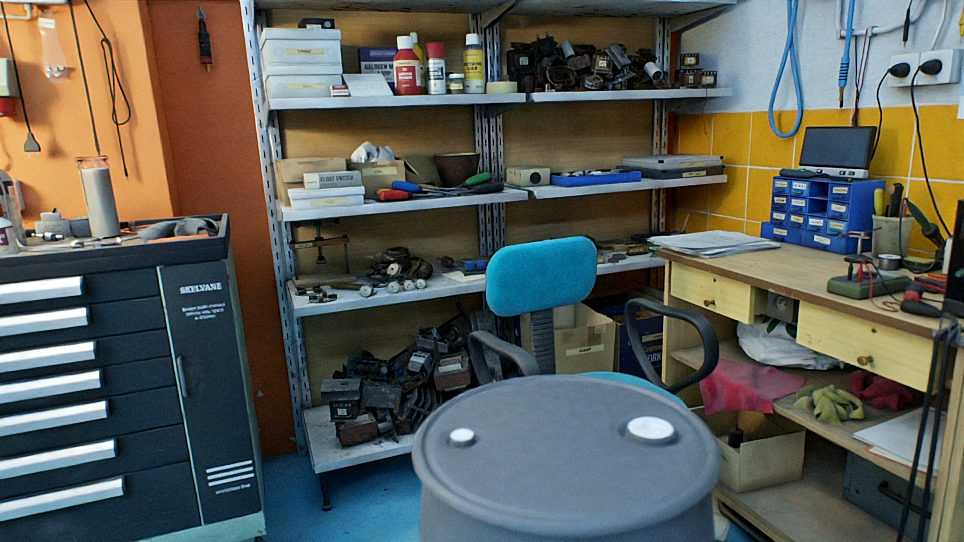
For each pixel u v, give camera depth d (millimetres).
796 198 1915
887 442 1416
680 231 2433
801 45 2062
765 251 1869
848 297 1379
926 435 1441
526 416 1041
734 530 1853
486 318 2299
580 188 2136
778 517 1700
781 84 2157
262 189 2155
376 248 2318
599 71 2230
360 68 2045
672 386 1628
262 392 2308
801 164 1969
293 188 1905
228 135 2080
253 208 2158
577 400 1093
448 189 2050
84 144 1753
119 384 1463
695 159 2307
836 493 1795
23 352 1362
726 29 2364
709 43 2457
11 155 1697
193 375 1516
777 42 2151
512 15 2316
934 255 1735
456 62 2277
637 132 2619
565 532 756
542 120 2450
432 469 901
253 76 2029
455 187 2072
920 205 1754
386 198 1910
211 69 2020
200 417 1544
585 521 762
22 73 1668
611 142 2584
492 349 1425
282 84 1771
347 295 1983
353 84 1865
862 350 1352
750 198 2347
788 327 1807
